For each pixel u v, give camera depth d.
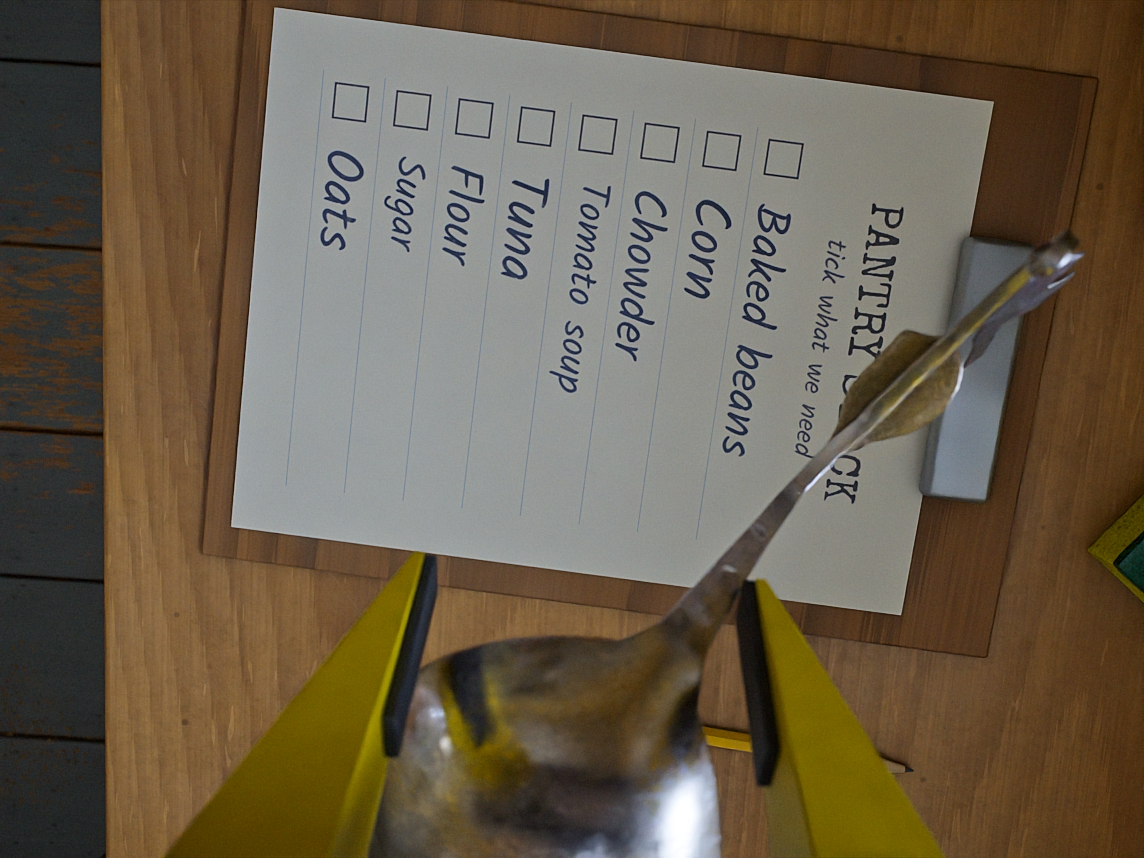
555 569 0.385
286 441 0.381
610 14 0.359
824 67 0.359
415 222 0.368
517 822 0.135
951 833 0.402
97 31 1.238
